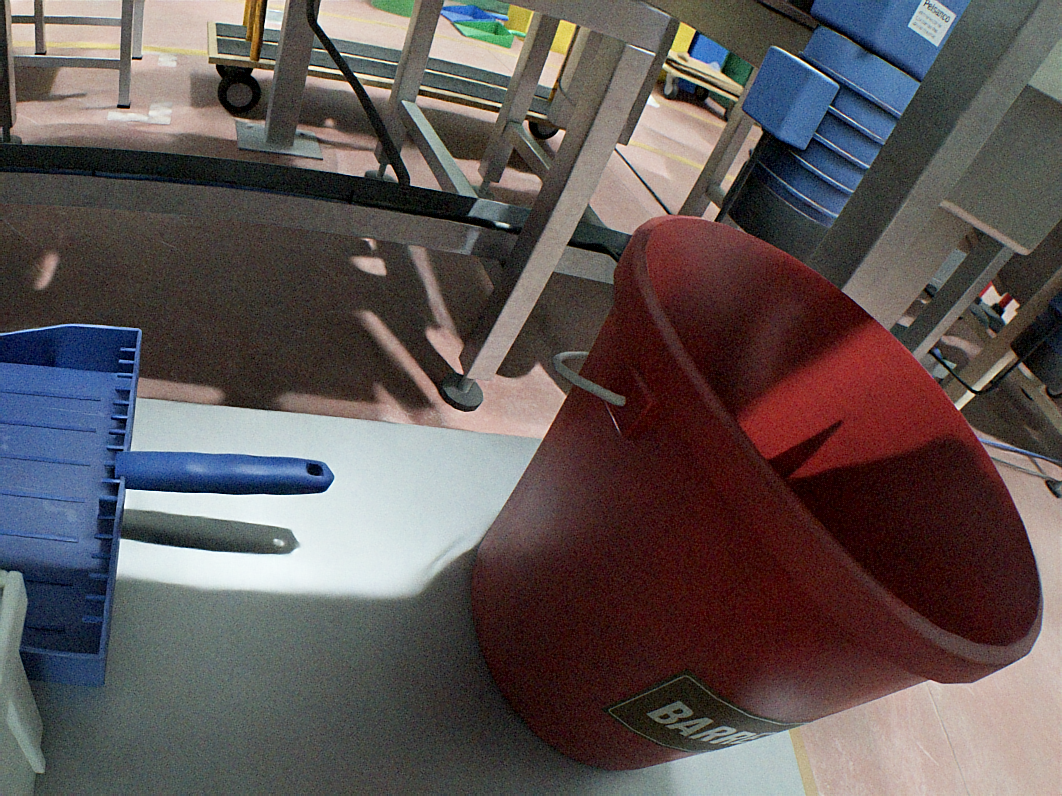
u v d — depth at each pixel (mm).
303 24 1065
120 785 308
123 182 688
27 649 307
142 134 1275
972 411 936
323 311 917
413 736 326
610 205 1283
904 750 446
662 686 221
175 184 685
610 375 240
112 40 1721
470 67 1405
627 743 263
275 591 385
